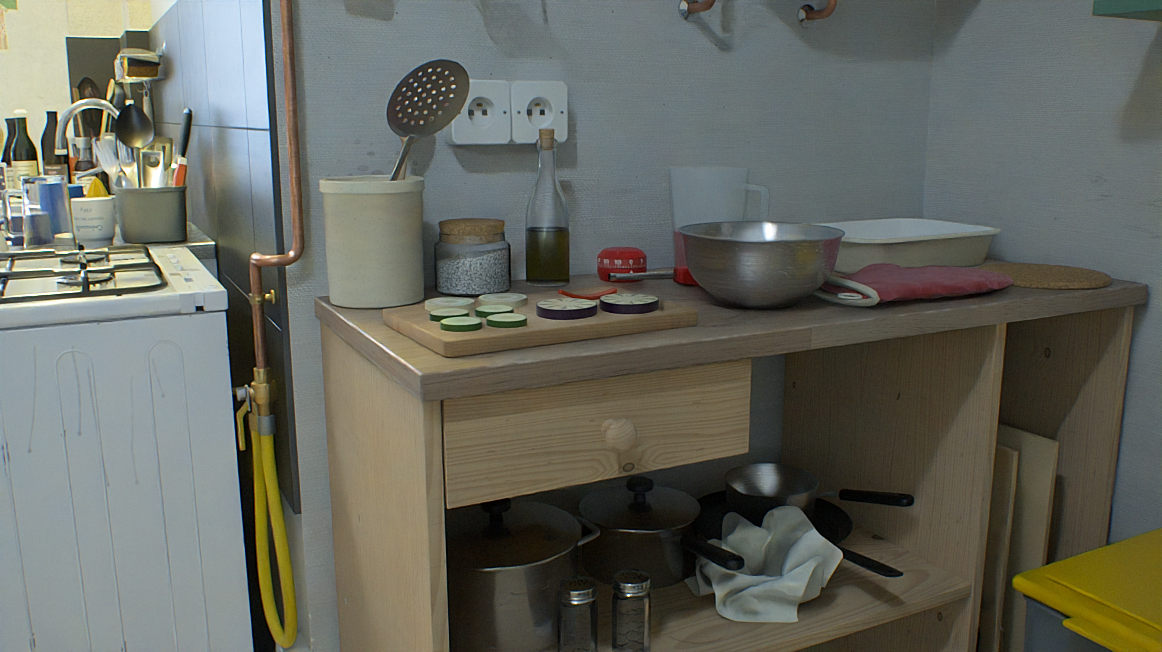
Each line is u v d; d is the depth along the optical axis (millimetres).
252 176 1371
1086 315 1437
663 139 1487
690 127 1505
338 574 1336
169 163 1893
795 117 1592
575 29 1390
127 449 1309
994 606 1423
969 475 1324
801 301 1240
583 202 1445
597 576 1343
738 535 1298
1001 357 1276
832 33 1595
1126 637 1029
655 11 1442
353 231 1172
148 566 1348
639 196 1486
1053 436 1507
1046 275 1378
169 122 2399
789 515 1358
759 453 1685
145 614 1358
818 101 1607
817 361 1581
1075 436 1472
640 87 1453
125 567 1334
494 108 1322
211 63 1641
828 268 1163
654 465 1052
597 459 1018
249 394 1304
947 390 1345
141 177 1803
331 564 1368
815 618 1246
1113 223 1431
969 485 1326
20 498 1258
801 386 1623
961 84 1653
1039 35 1510
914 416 1404
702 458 1080
